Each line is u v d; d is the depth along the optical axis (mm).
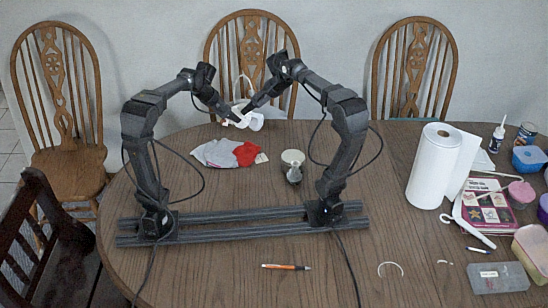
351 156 1239
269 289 1259
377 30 2169
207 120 2462
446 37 2198
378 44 2097
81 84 2276
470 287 1265
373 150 1792
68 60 2183
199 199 1541
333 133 1876
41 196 1554
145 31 2117
